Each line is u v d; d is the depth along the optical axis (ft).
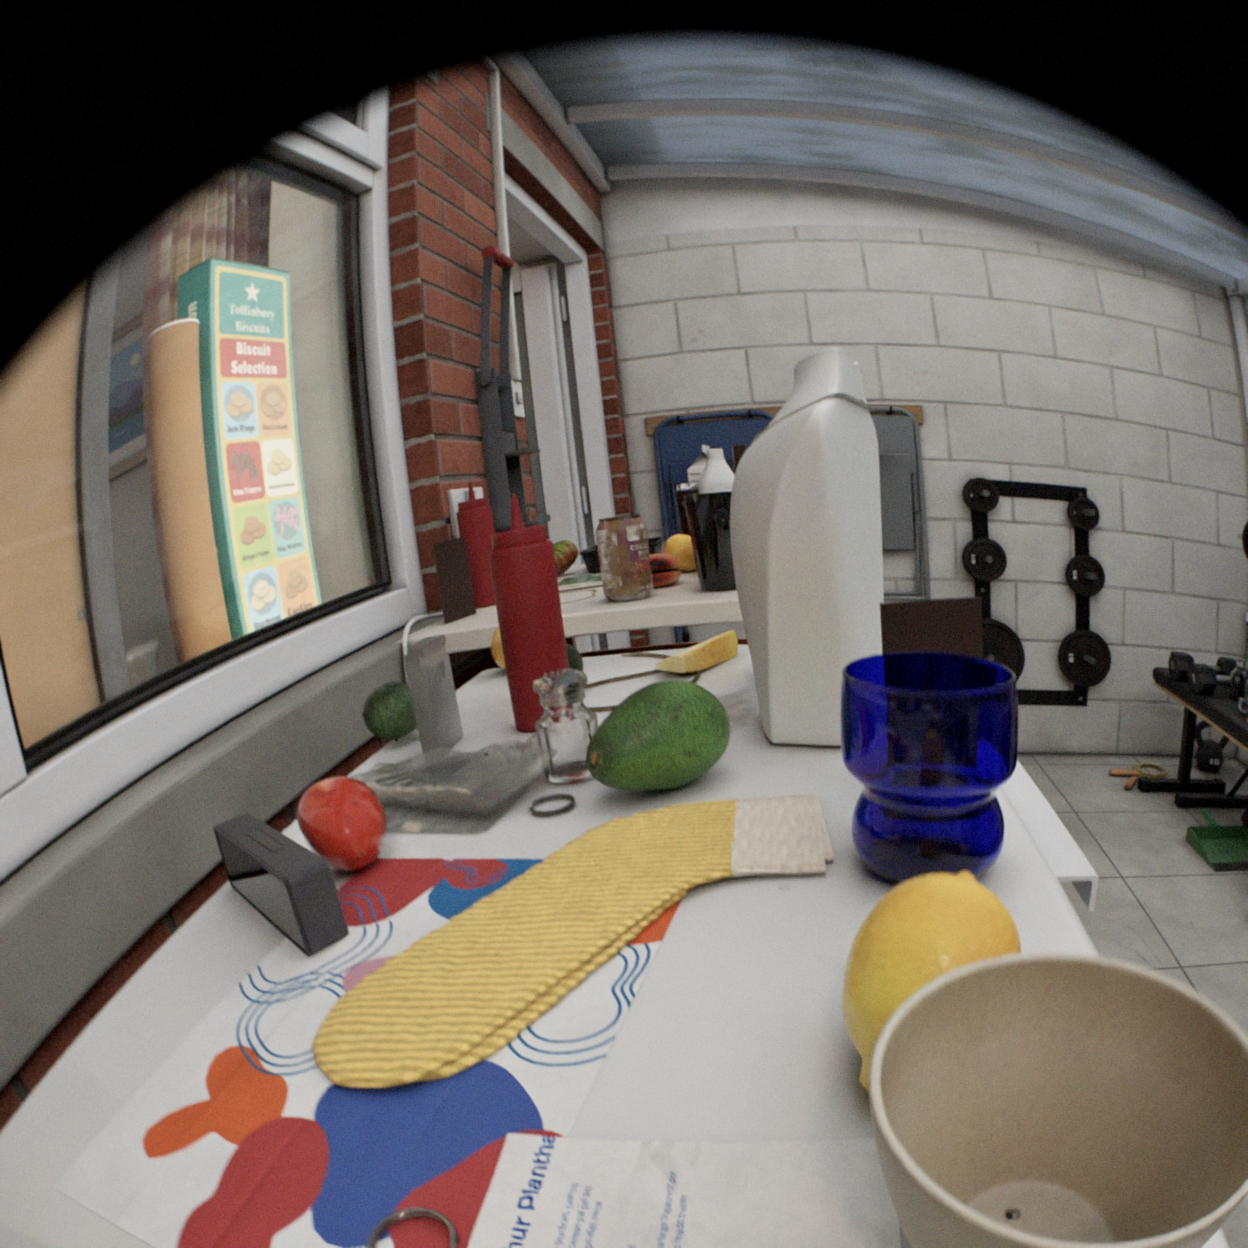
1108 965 0.650
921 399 7.537
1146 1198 0.609
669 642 9.372
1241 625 8.200
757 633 1.779
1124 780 8.636
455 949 1.180
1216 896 6.212
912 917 0.804
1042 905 1.178
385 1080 0.934
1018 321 6.794
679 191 6.358
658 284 7.085
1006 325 6.853
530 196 4.717
